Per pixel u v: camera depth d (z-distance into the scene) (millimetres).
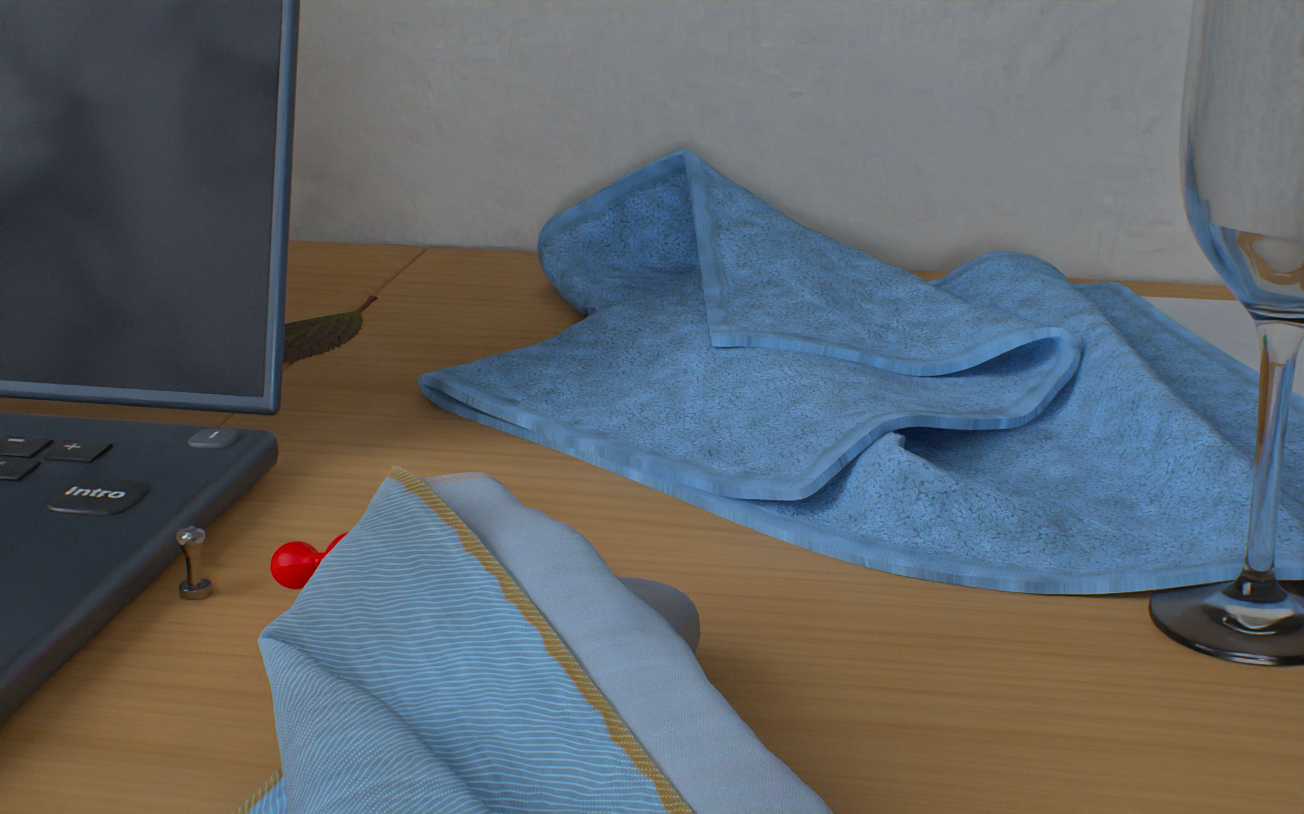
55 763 529
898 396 728
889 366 767
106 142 716
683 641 495
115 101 715
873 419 683
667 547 650
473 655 496
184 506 648
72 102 718
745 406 723
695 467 692
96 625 588
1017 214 926
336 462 721
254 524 671
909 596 615
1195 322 853
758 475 676
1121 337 761
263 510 682
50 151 721
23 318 724
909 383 753
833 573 630
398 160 980
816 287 820
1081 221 921
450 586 513
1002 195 925
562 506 682
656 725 474
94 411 772
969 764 523
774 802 462
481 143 969
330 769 456
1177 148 902
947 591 618
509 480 703
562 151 962
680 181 907
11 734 544
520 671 488
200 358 711
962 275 881
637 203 917
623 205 918
